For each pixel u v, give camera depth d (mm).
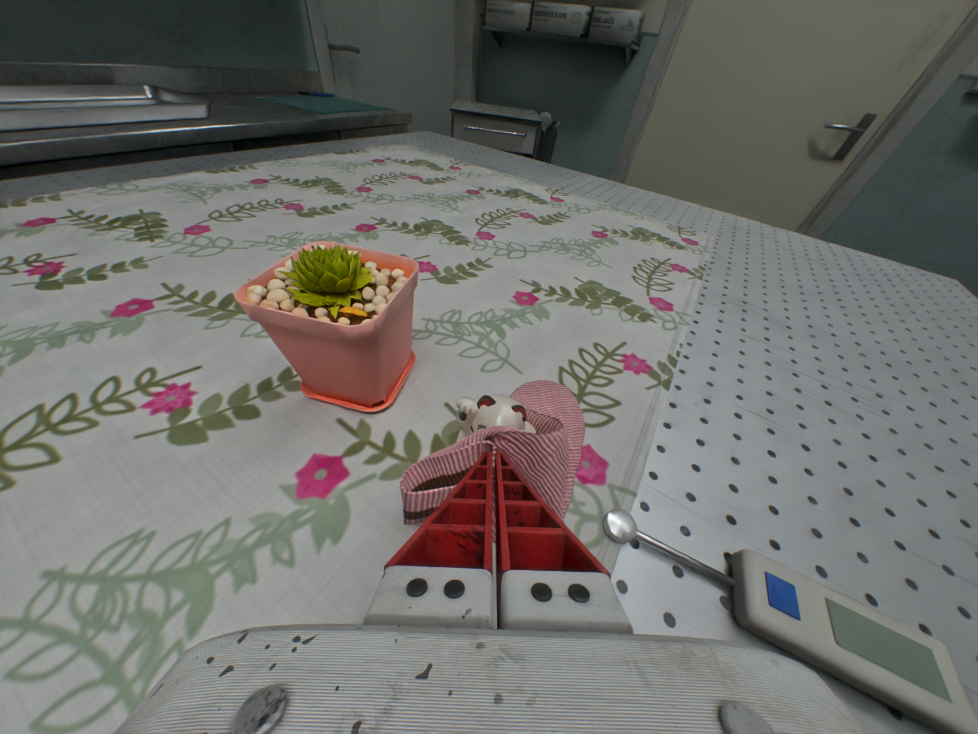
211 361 232
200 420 198
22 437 177
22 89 618
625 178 1838
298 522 163
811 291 442
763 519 193
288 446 192
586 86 1626
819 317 389
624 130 1651
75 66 708
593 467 205
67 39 690
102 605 131
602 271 409
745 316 369
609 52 1505
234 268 322
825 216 1441
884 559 183
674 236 535
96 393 203
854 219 1402
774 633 140
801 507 201
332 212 448
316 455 190
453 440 208
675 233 546
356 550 157
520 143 1531
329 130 852
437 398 231
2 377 203
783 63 1317
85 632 125
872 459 240
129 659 121
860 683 132
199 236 360
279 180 518
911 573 179
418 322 292
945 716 124
